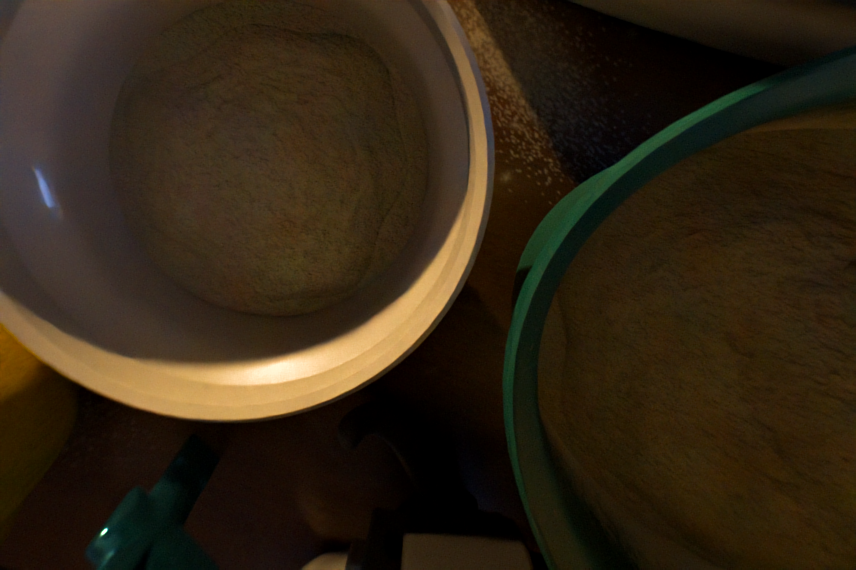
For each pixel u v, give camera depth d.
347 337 0.094
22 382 0.135
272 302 0.113
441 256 0.087
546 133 0.146
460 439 0.163
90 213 0.104
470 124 0.076
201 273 0.113
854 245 0.095
